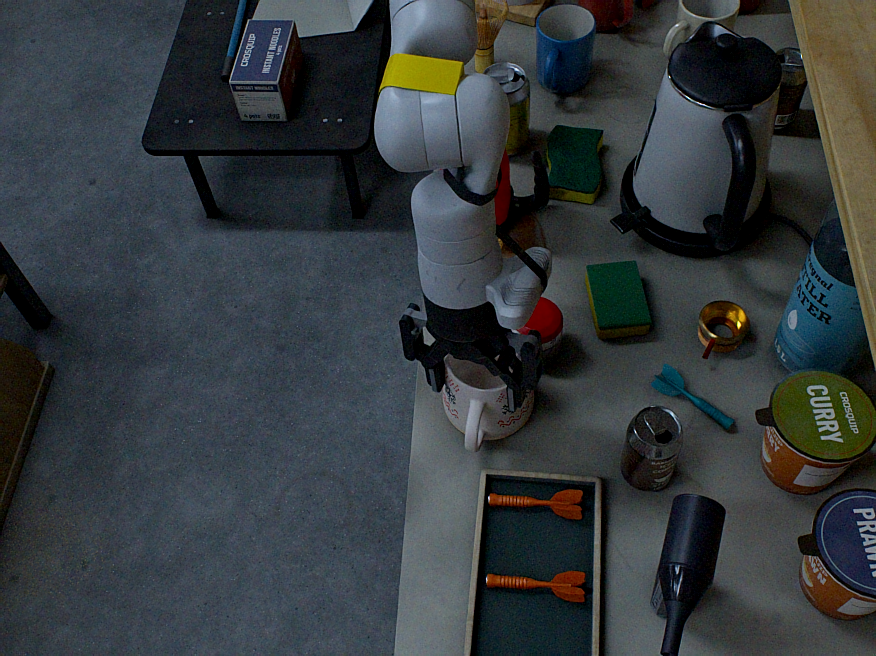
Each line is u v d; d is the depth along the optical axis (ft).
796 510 3.119
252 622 5.948
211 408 6.853
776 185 3.913
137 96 8.821
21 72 9.135
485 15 4.183
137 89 8.877
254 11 7.738
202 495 6.468
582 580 2.968
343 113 6.984
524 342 2.877
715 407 3.354
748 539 3.076
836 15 2.429
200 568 6.173
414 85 2.338
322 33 7.499
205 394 6.924
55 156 8.446
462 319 2.758
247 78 6.706
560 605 2.985
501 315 2.628
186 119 7.067
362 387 6.864
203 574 6.149
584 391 3.428
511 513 3.170
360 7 7.462
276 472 6.527
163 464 6.623
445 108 2.312
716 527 2.602
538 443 3.324
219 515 6.375
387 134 2.343
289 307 7.317
